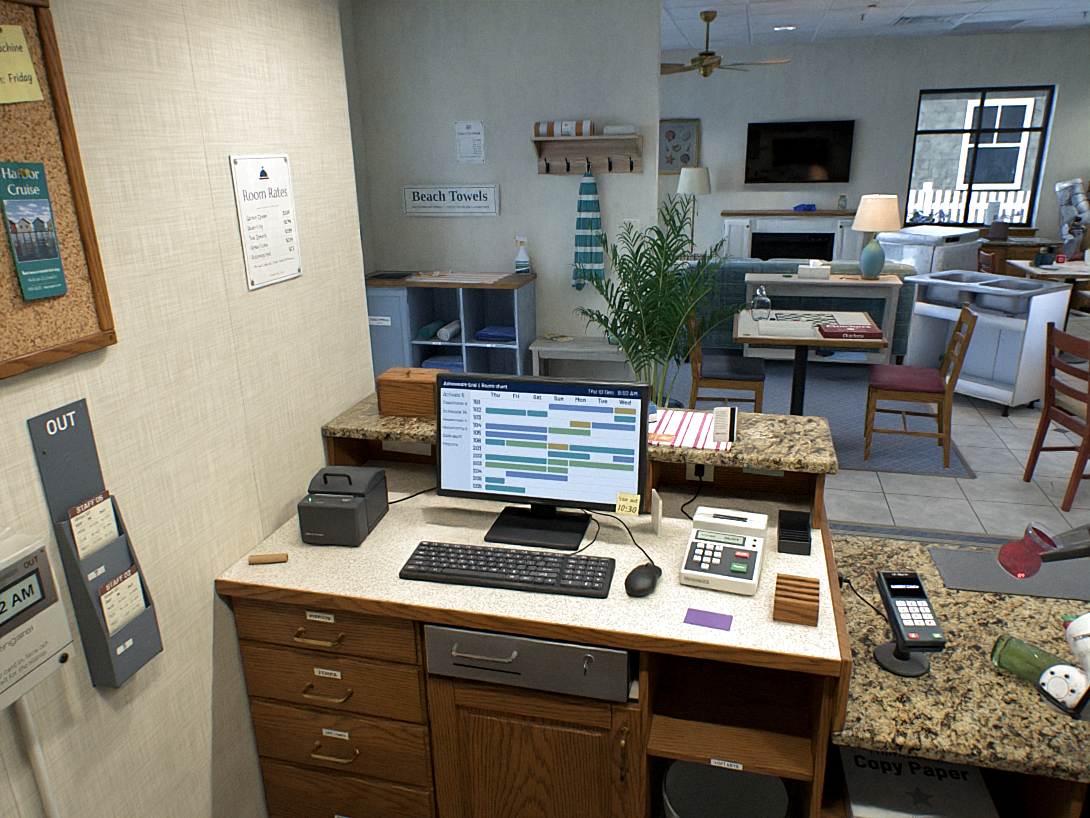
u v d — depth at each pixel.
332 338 2.063
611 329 4.128
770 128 8.625
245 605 1.685
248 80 1.663
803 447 1.816
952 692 1.495
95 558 1.303
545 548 1.747
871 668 1.568
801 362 4.602
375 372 5.660
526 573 1.606
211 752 1.678
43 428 1.222
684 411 2.076
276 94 1.762
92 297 1.286
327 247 2.012
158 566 1.490
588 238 5.373
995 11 6.519
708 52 6.246
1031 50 7.888
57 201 1.210
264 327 1.771
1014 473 4.319
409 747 1.697
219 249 1.605
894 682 1.526
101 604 1.306
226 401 1.656
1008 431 4.934
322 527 1.760
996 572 1.896
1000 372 5.549
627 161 5.215
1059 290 4.993
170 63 1.442
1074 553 1.235
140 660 1.384
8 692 1.065
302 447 1.954
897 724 1.417
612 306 4.262
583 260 5.436
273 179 1.763
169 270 1.471
